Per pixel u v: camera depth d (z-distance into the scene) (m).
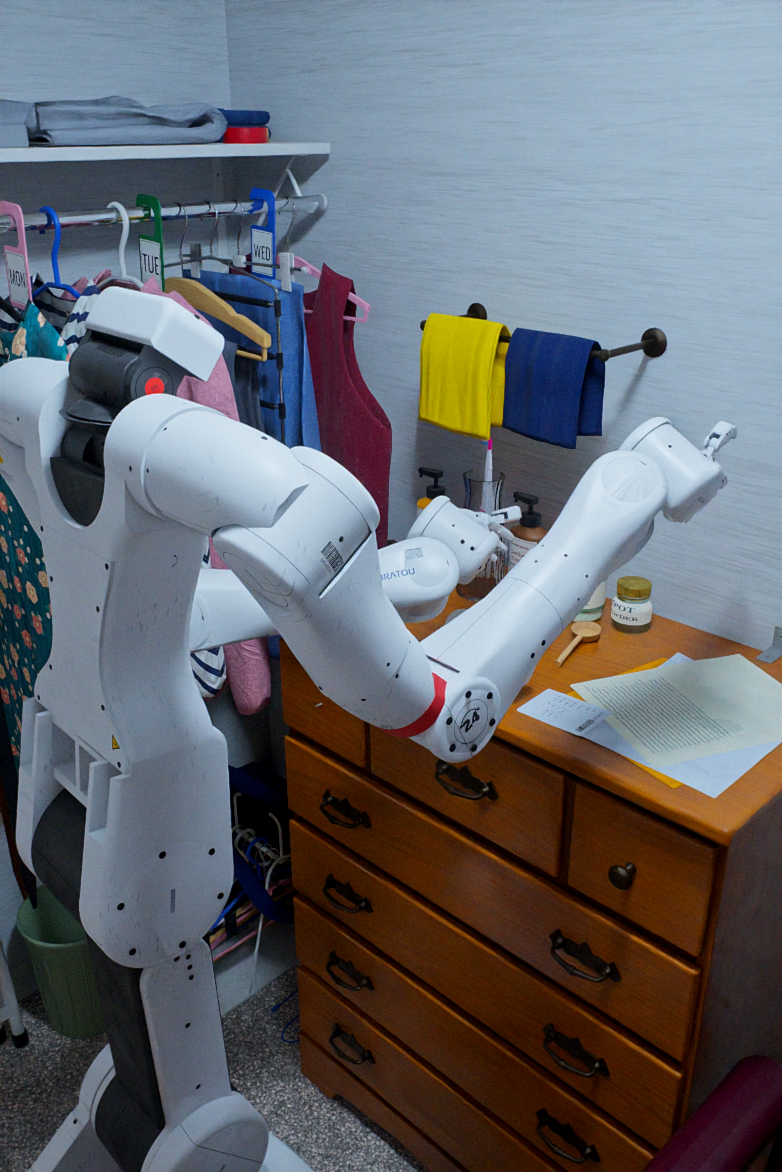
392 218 1.803
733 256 1.397
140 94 1.868
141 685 0.977
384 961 1.737
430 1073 1.737
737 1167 1.245
